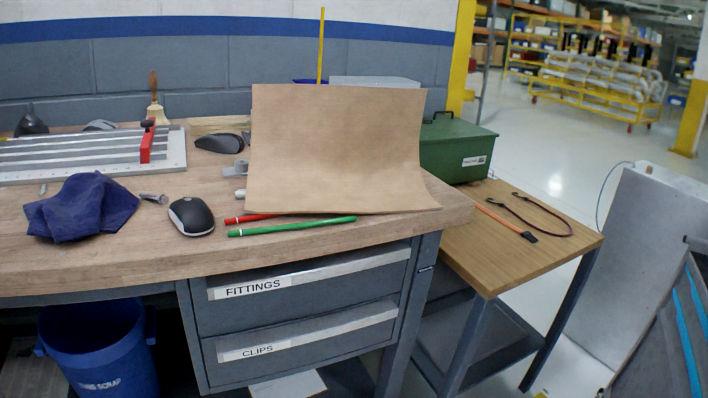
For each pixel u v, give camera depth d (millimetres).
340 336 685
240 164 692
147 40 965
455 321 1142
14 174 582
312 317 635
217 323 557
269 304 585
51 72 880
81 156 697
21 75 845
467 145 1135
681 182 993
